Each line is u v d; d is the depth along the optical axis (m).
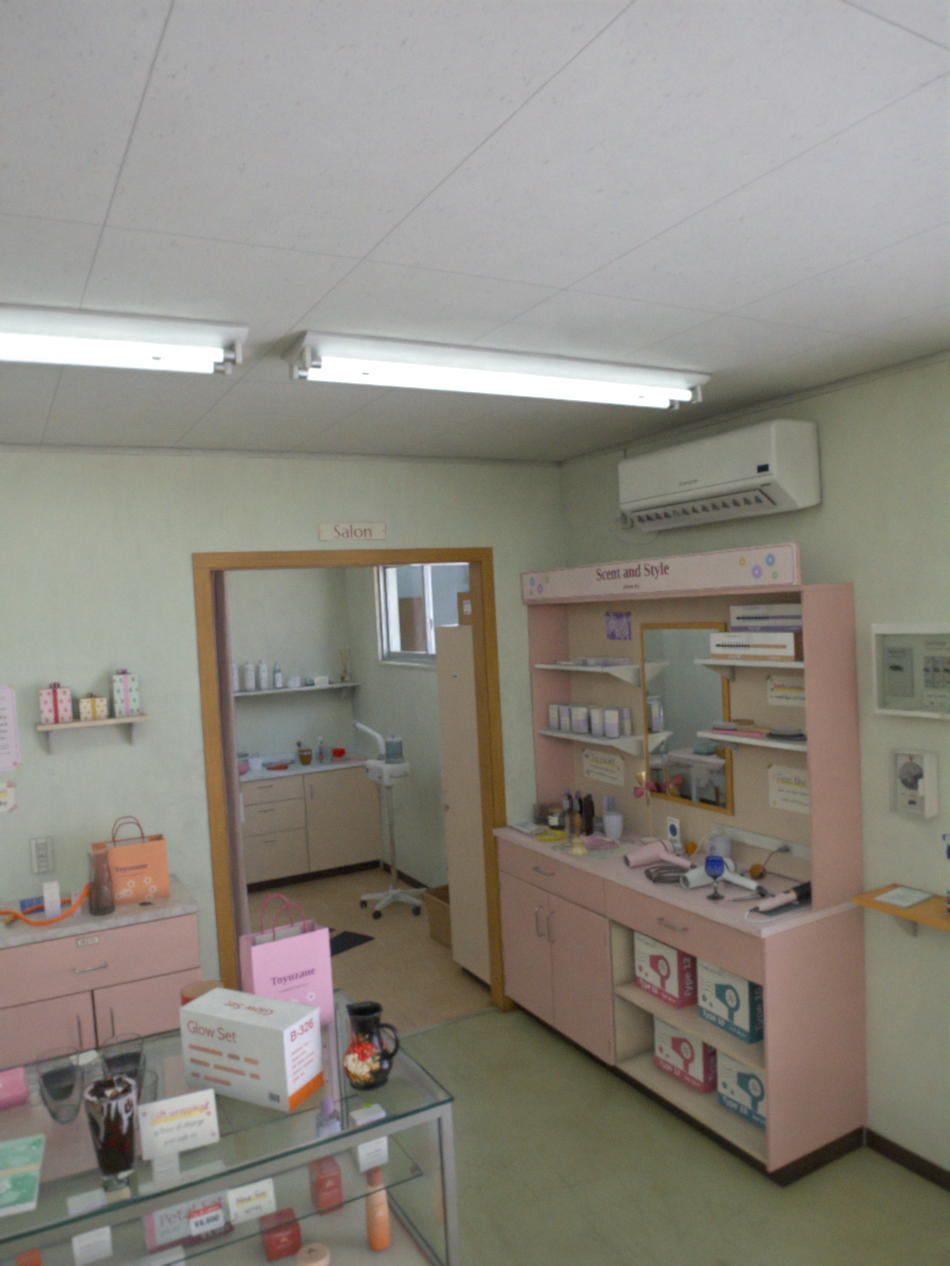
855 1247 2.410
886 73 1.110
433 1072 3.543
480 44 1.025
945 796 2.582
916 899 2.569
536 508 4.141
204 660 3.411
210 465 3.432
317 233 1.532
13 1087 1.717
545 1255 2.471
